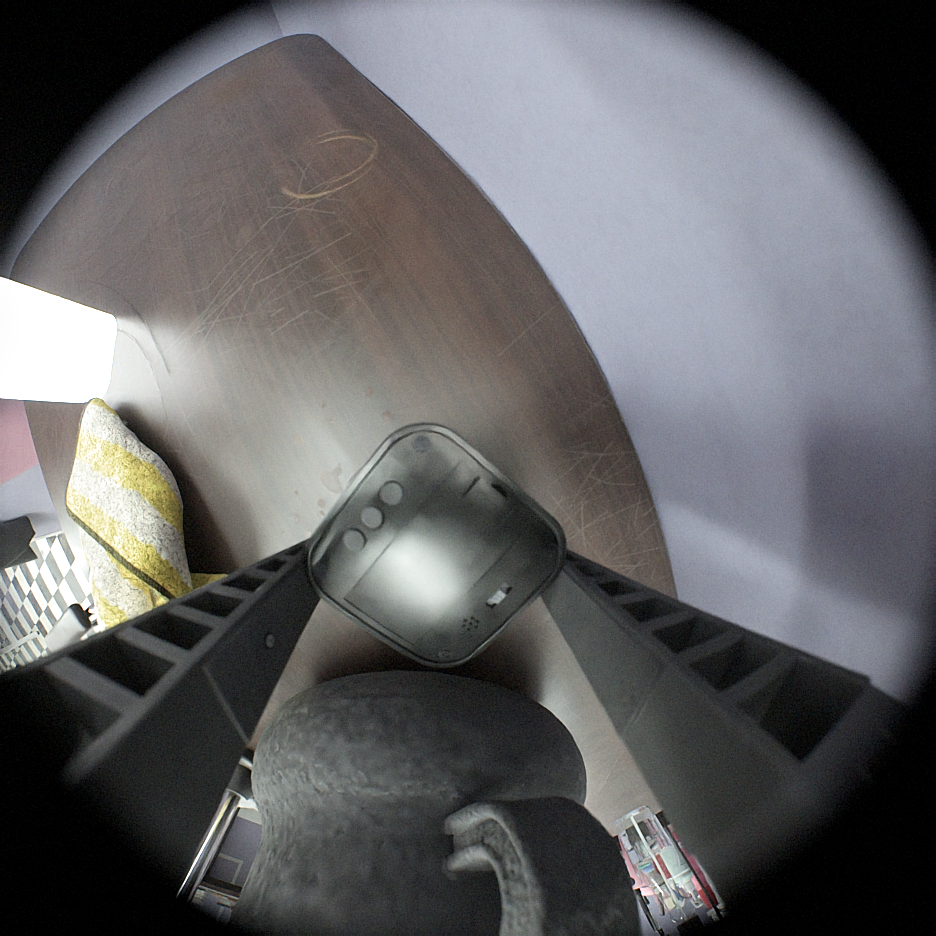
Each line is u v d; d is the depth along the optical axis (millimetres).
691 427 99
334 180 109
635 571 153
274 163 100
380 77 86
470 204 120
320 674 142
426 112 94
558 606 80
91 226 76
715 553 112
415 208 118
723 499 96
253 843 864
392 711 93
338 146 104
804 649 58
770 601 78
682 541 140
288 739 77
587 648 60
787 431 54
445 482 75
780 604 72
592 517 146
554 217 97
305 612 71
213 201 98
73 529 107
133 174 76
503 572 79
